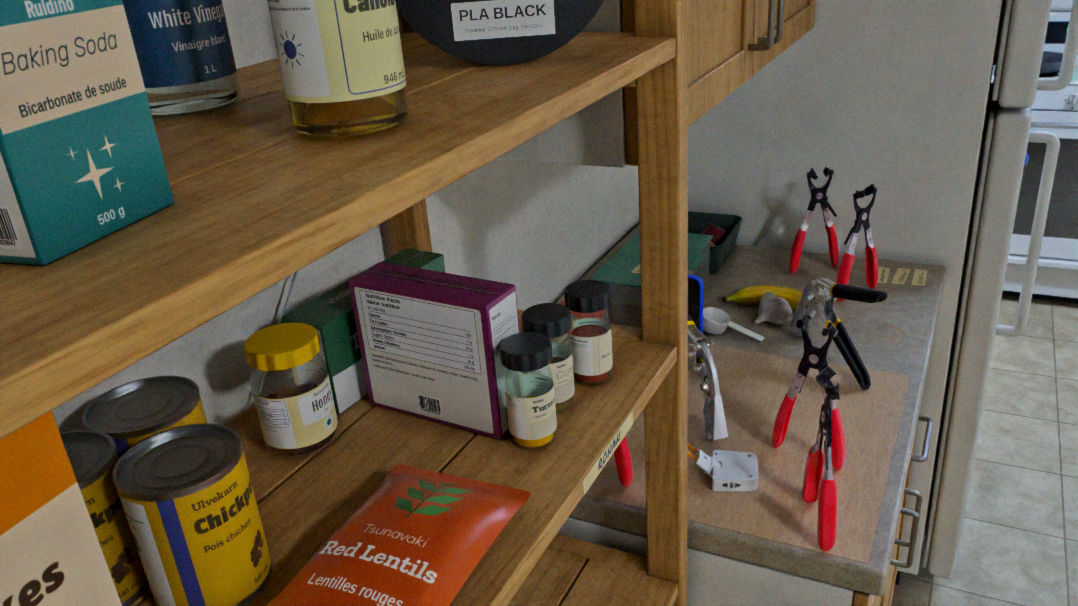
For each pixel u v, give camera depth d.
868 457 1.236
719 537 1.116
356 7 0.510
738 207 1.980
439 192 1.213
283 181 0.470
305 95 0.530
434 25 0.732
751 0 1.279
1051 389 3.015
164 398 0.713
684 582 1.128
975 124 1.696
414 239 1.072
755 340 1.574
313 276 1.001
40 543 0.390
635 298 1.668
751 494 1.180
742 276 1.831
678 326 0.957
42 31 0.365
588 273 1.675
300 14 0.508
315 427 0.809
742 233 2.002
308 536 0.715
